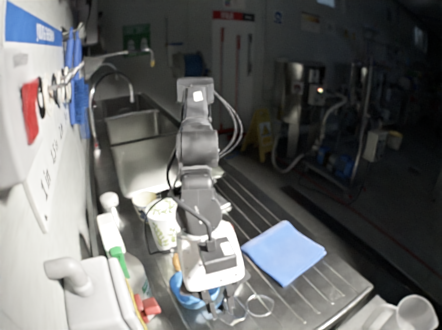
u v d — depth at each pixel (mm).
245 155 3252
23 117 135
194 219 314
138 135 1902
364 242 1835
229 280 398
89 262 259
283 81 2847
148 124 1905
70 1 634
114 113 2500
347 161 2424
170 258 654
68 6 596
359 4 3426
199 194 312
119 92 2495
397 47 4142
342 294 529
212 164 372
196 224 315
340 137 3446
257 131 3262
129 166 1387
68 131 582
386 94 3579
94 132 1156
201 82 542
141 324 243
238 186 980
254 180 2718
